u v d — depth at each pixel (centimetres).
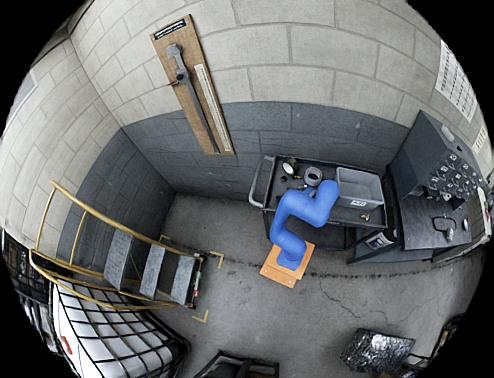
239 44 46.8
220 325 117.0
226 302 129.7
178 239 173.6
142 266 150.4
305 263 77.0
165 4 23.9
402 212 58.4
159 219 181.5
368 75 40.2
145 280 103.1
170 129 104.4
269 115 79.3
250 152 110.3
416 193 57.9
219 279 143.2
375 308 91.0
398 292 88.6
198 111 82.6
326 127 74.8
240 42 45.9
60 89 31.4
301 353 87.6
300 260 71.9
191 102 78.4
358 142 74.7
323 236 130.6
